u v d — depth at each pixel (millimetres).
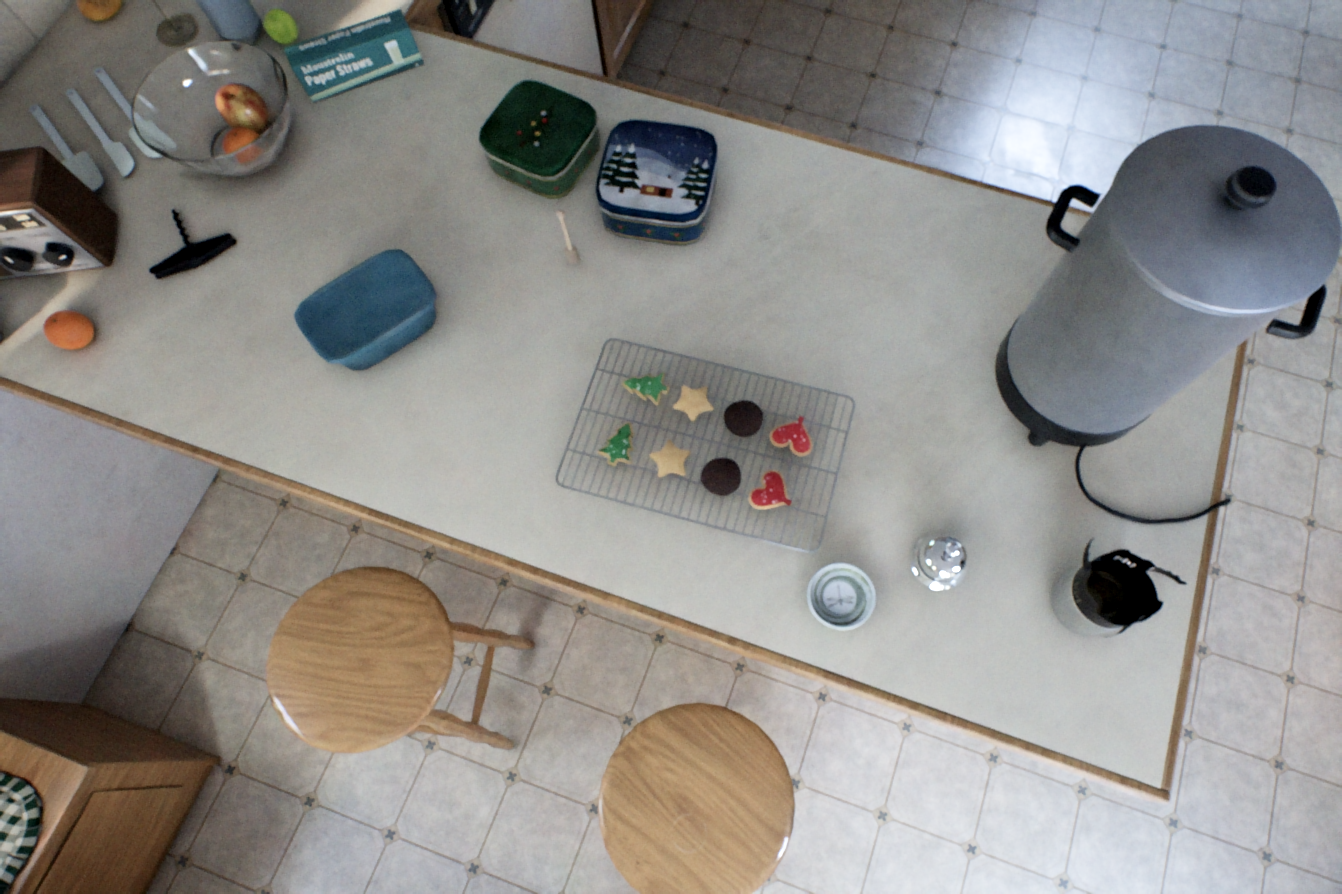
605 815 1220
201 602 1970
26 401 1526
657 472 1070
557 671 1911
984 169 2361
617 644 1930
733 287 1178
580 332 1156
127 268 1196
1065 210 826
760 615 1025
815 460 1091
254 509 2045
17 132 1277
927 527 1060
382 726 1262
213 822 1811
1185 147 755
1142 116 2418
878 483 1080
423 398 1125
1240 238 715
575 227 1213
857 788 1824
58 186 1100
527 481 1085
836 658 1007
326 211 1225
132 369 1143
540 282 1183
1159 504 1068
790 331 1154
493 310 1169
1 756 1425
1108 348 835
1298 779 1823
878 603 1029
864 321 1159
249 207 1229
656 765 1243
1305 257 718
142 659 1927
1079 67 2479
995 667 1003
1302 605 1948
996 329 1153
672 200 1142
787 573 1042
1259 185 701
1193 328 754
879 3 2568
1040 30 2527
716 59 2500
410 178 1244
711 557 1050
